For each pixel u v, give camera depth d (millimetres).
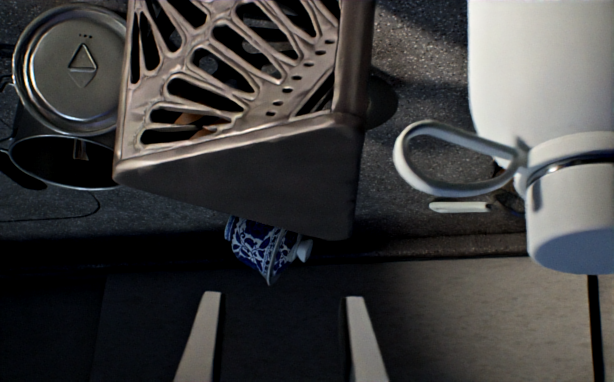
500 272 1027
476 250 1031
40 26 664
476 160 865
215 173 455
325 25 425
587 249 293
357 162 433
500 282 1022
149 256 1150
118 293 1159
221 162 442
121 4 666
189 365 258
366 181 925
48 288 1219
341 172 445
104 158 761
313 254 1086
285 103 420
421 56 705
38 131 671
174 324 1117
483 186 291
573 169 287
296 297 1086
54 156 752
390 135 829
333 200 477
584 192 282
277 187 466
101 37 667
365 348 269
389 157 871
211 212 1028
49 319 1198
